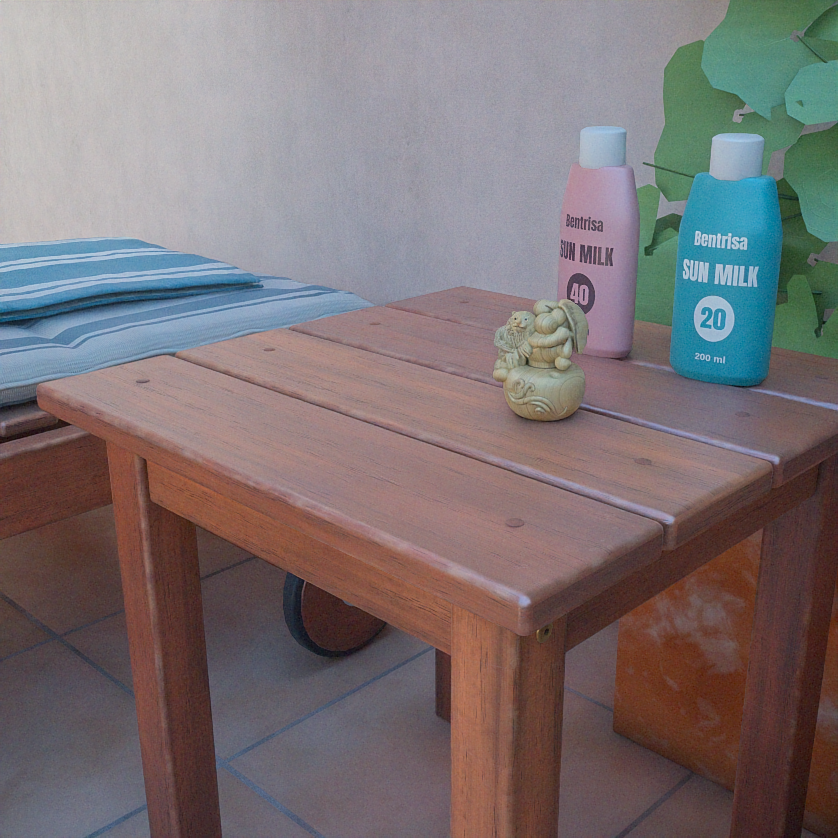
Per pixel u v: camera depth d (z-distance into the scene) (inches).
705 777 37.63
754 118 32.01
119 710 41.89
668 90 34.28
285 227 58.37
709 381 27.07
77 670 44.62
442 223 49.92
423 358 29.39
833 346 31.81
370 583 21.63
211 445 23.08
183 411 25.26
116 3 64.80
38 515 35.51
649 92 40.60
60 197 75.75
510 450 22.63
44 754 39.31
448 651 20.39
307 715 41.49
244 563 53.79
